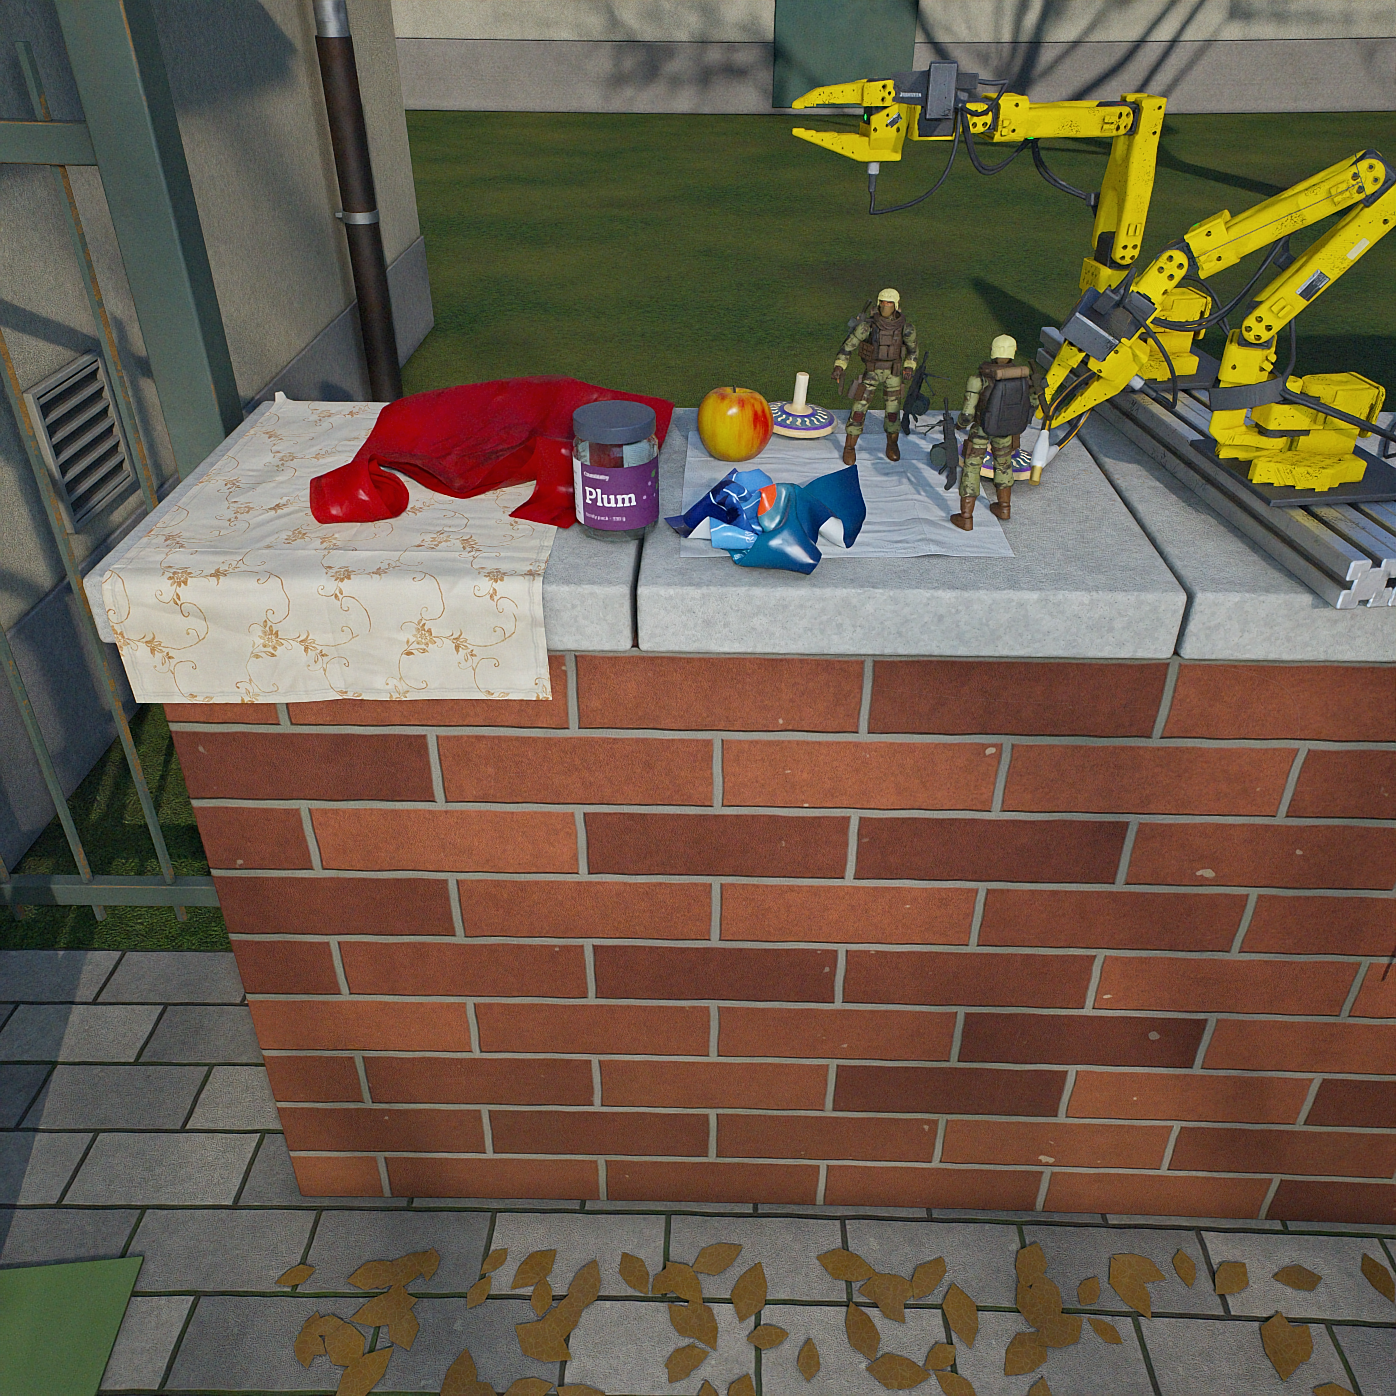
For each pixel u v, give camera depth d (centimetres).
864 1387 120.6
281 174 295.5
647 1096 127.7
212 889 159.6
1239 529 100.5
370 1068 126.0
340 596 91.6
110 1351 123.3
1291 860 108.2
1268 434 97.4
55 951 171.2
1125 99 111.0
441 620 92.4
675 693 99.9
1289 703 99.2
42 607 192.4
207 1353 123.5
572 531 99.7
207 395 121.0
